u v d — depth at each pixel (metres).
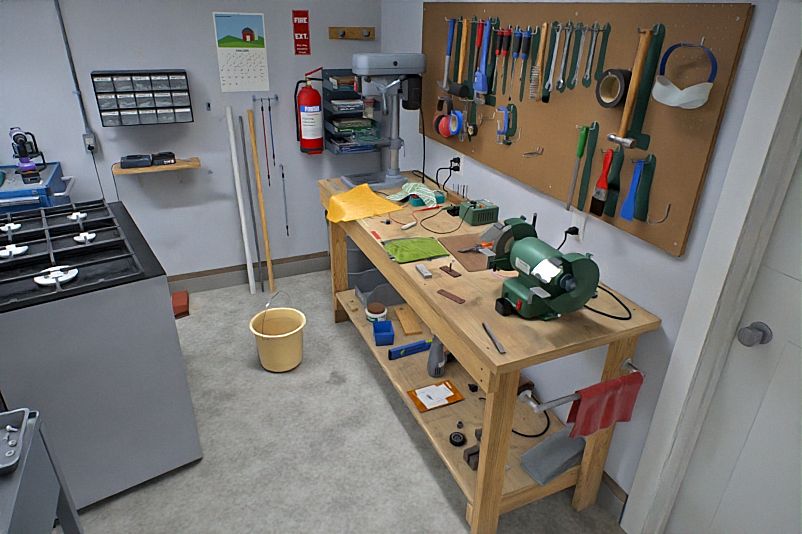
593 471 1.966
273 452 2.286
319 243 3.774
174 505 2.034
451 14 2.485
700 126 1.418
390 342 2.643
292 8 3.067
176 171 3.175
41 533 1.147
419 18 2.836
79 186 2.993
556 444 2.002
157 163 2.988
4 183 2.558
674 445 1.713
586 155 1.825
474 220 2.301
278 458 2.256
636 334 1.627
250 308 3.362
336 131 3.306
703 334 1.527
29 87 2.712
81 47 2.733
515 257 1.648
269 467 2.211
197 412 2.499
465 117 2.430
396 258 1.981
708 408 1.679
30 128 2.786
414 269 1.925
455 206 2.435
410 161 3.246
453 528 1.971
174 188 3.211
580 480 1.995
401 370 2.471
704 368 1.584
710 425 1.683
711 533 1.747
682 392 1.629
